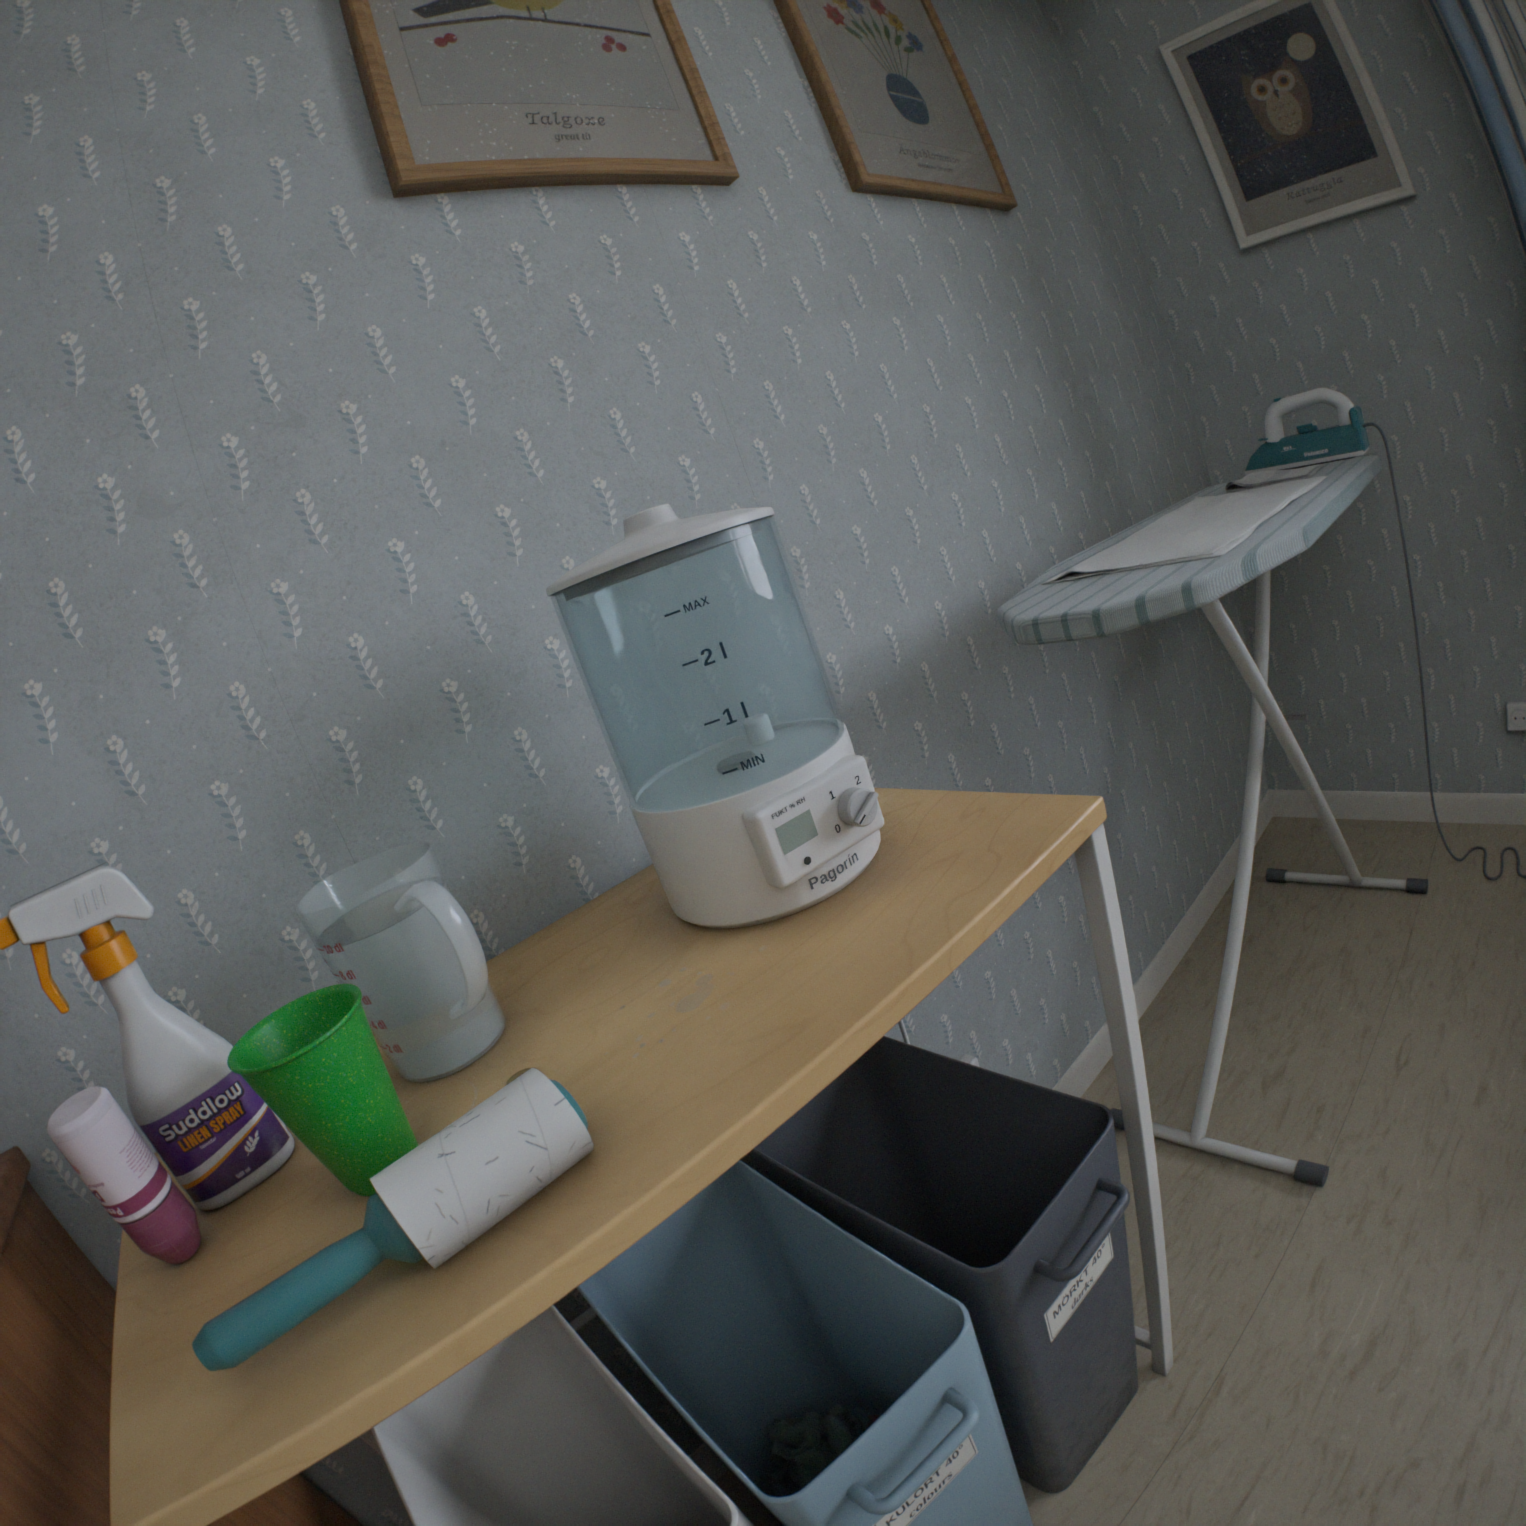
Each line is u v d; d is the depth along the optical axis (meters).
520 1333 0.636
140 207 0.476
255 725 0.567
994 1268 0.534
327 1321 0.294
